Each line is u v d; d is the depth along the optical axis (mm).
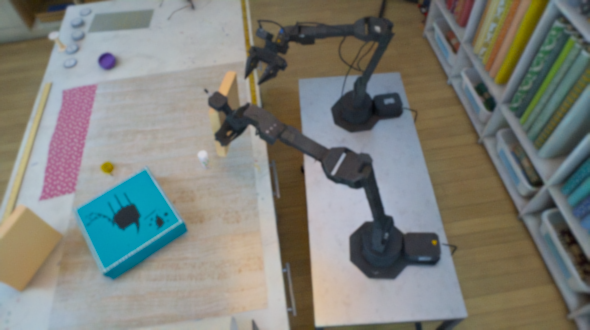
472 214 2227
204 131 1513
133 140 1508
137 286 1178
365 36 1310
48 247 1244
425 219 1393
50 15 3302
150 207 1253
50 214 1341
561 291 1902
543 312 1904
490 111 2491
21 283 1180
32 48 3346
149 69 1740
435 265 1297
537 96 1940
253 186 1358
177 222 1217
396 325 1913
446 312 1210
